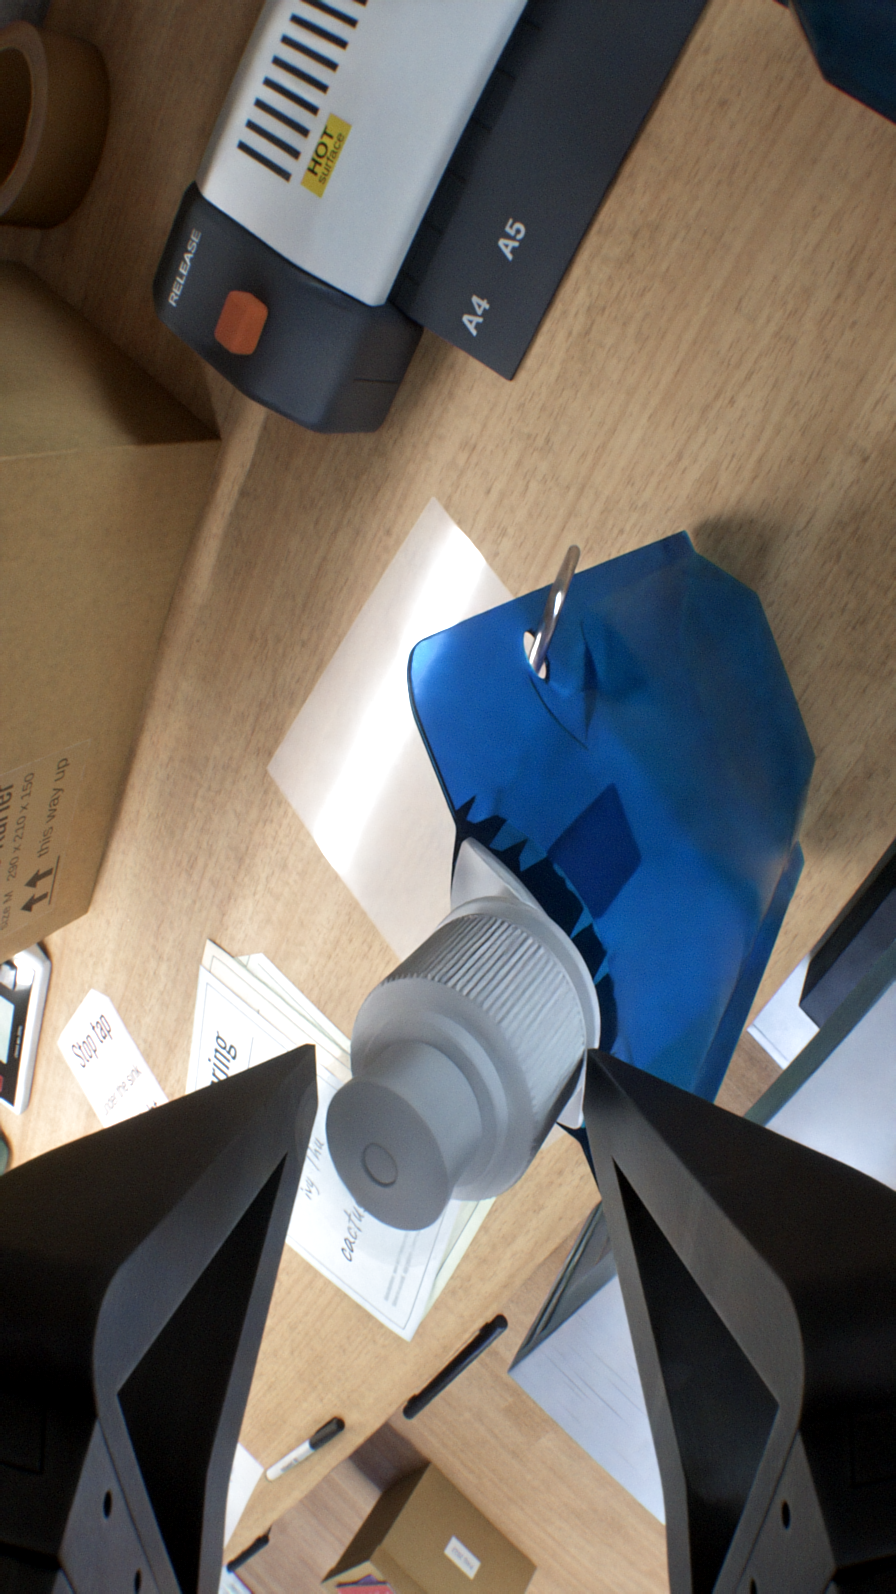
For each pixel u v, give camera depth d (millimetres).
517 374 353
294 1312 576
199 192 328
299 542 423
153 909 538
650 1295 108
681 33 280
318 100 287
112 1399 66
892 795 323
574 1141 431
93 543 391
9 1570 51
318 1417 601
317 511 414
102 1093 620
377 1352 546
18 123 441
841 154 272
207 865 505
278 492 422
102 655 444
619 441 341
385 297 330
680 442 330
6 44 381
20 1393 63
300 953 486
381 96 279
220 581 452
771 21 268
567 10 279
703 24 280
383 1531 1774
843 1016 494
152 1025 568
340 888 461
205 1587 86
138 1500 70
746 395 314
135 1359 71
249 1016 515
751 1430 94
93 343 435
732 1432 94
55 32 384
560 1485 1738
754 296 302
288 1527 2355
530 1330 677
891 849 996
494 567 379
